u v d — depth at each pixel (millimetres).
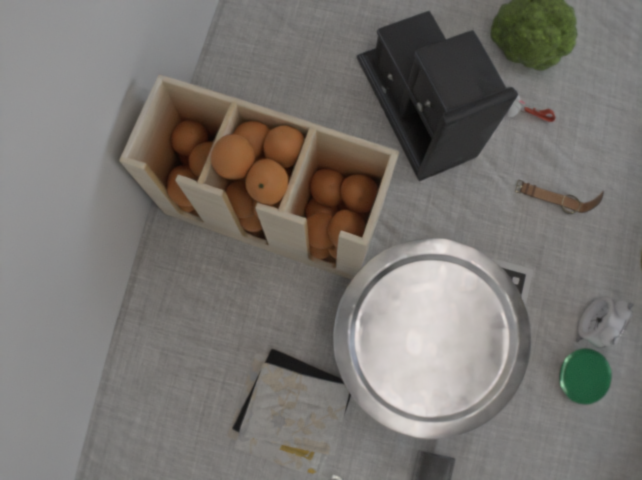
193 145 914
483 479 947
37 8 571
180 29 979
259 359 982
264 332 1001
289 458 950
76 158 738
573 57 1111
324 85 1096
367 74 1089
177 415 970
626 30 1126
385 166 847
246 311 1008
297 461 949
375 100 1090
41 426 789
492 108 850
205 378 984
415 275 922
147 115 822
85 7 664
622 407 970
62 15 621
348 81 1098
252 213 906
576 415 968
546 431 963
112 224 900
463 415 866
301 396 965
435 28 995
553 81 1100
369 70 1083
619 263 1024
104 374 984
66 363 836
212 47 1114
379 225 1040
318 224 903
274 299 1013
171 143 922
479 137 958
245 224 943
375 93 1085
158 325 1003
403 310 911
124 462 953
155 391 979
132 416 969
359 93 1093
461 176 1059
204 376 985
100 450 957
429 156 950
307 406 962
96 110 760
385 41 987
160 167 933
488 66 875
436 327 905
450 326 905
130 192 942
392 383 887
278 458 951
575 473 947
